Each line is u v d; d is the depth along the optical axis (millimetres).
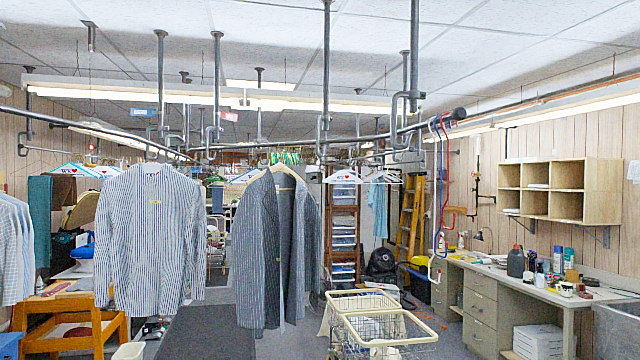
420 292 4702
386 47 2035
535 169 3083
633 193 2484
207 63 2365
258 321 1408
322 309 4366
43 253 2628
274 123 4875
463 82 2736
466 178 4357
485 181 4013
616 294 2409
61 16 1693
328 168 4737
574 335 2777
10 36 1940
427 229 5276
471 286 3258
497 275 2877
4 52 2193
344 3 1532
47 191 2611
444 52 2102
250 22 1730
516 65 2321
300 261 1738
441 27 1767
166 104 3541
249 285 1423
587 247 2814
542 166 3097
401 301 4689
